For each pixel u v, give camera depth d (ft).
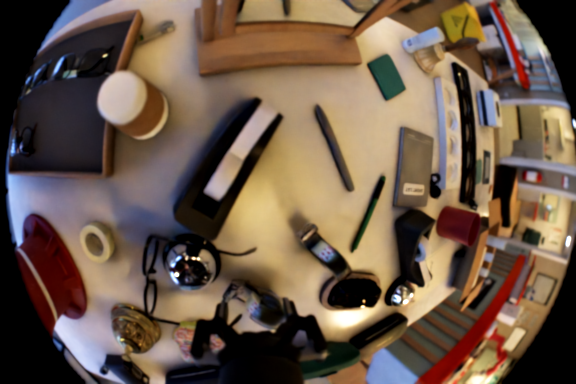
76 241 0.626
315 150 1.002
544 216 9.019
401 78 1.130
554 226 7.598
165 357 0.830
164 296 0.821
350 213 1.115
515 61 4.255
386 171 1.173
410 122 1.211
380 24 1.061
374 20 0.682
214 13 0.527
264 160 0.925
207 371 0.839
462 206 1.611
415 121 1.229
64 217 0.590
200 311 0.892
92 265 0.666
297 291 1.065
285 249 1.010
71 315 0.547
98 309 0.670
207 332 0.631
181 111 0.775
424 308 1.637
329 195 1.056
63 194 0.583
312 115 0.976
